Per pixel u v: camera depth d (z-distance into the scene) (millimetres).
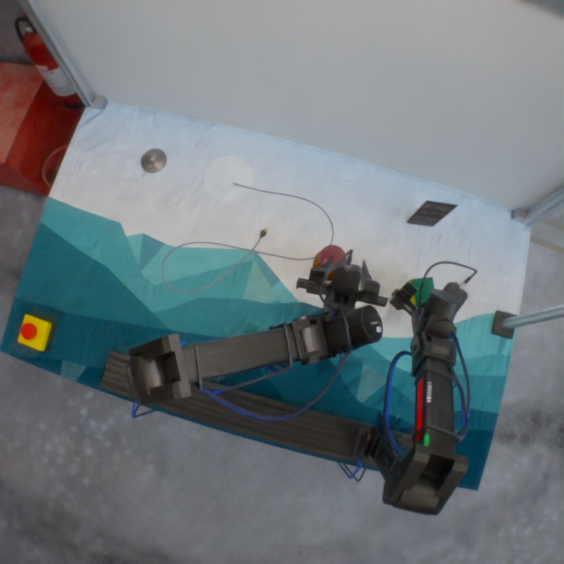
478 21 604
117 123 1203
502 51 644
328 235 1146
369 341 767
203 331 1106
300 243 1142
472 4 575
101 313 1114
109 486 1759
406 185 1169
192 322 1110
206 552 1713
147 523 1733
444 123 903
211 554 1711
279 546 1718
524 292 1895
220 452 1788
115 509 1742
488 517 1725
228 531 1730
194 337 1104
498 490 1745
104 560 1700
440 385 725
